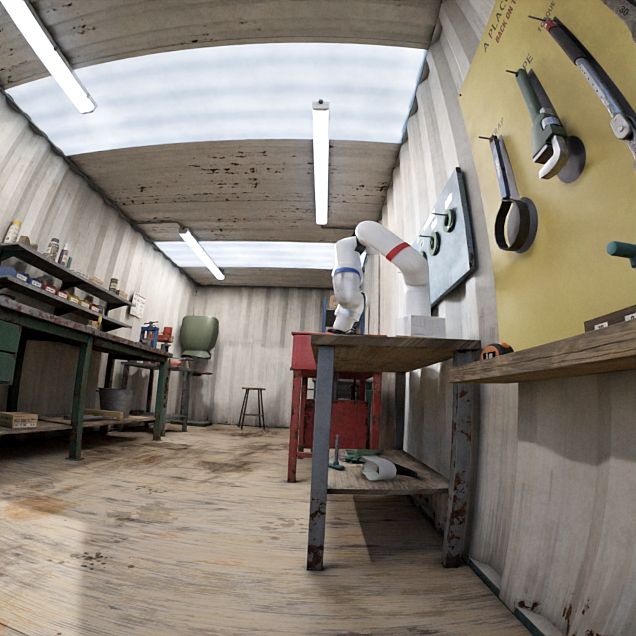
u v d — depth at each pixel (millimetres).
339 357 1180
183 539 911
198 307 5308
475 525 818
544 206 582
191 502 1287
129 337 3458
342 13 1121
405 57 1391
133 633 422
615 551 347
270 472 1984
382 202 2875
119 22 1058
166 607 535
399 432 1632
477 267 984
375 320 3224
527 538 571
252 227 3452
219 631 478
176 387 4719
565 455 557
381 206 2925
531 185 620
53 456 1715
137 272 3566
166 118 1859
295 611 577
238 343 5152
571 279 516
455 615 545
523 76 526
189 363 4682
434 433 1361
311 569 779
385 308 2678
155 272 3929
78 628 391
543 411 619
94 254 2756
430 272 1379
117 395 2553
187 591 615
